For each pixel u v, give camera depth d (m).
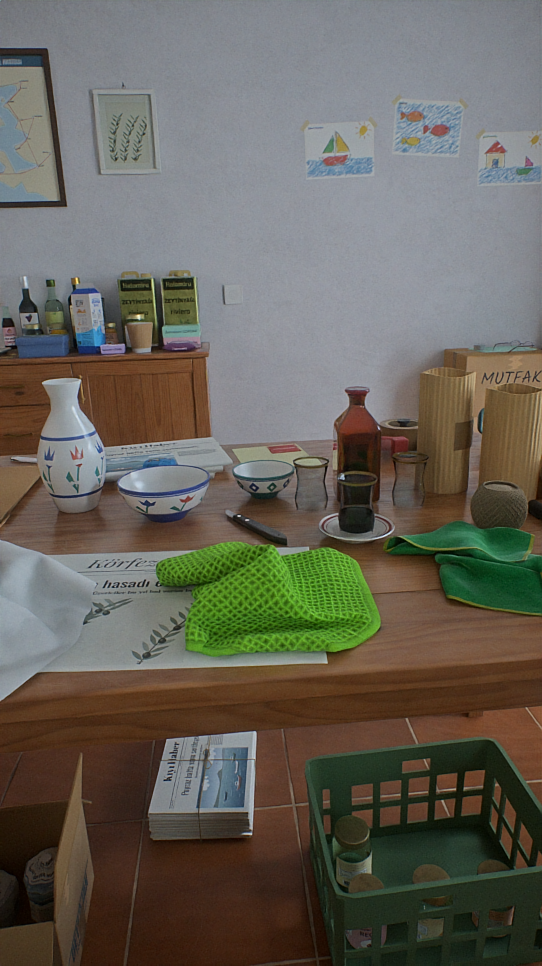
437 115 2.617
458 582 0.740
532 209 2.774
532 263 2.848
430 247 2.783
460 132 2.646
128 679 0.595
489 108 2.628
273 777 1.452
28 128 2.487
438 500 1.042
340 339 2.874
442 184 2.705
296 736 1.580
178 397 2.466
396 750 1.225
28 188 2.554
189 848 1.277
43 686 0.588
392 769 1.237
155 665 0.615
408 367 2.946
